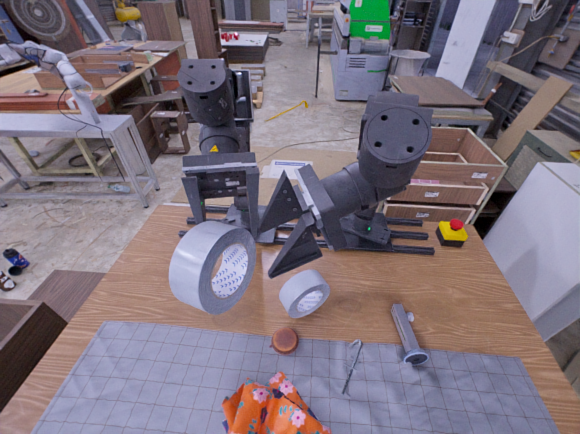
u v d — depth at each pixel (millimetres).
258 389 539
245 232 385
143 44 4402
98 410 536
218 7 13953
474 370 607
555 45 2822
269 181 2784
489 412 547
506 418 540
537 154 2191
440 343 652
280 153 3247
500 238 1612
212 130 389
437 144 1761
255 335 656
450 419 537
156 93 3932
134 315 690
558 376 602
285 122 3995
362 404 548
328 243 322
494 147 2833
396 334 667
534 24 2969
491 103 3226
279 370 598
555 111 2943
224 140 389
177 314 694
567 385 588
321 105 4588
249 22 8749
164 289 749
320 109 4441
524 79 2681
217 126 392
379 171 258
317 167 3017
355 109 4476
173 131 3632
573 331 1635
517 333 675
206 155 368
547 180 1316
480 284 785
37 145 3287
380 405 552
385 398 562
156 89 3935
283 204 377
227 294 381
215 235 339
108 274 783
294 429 477
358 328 676
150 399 552
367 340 654
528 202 1422
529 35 3036
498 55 3789
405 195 1485
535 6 2651
